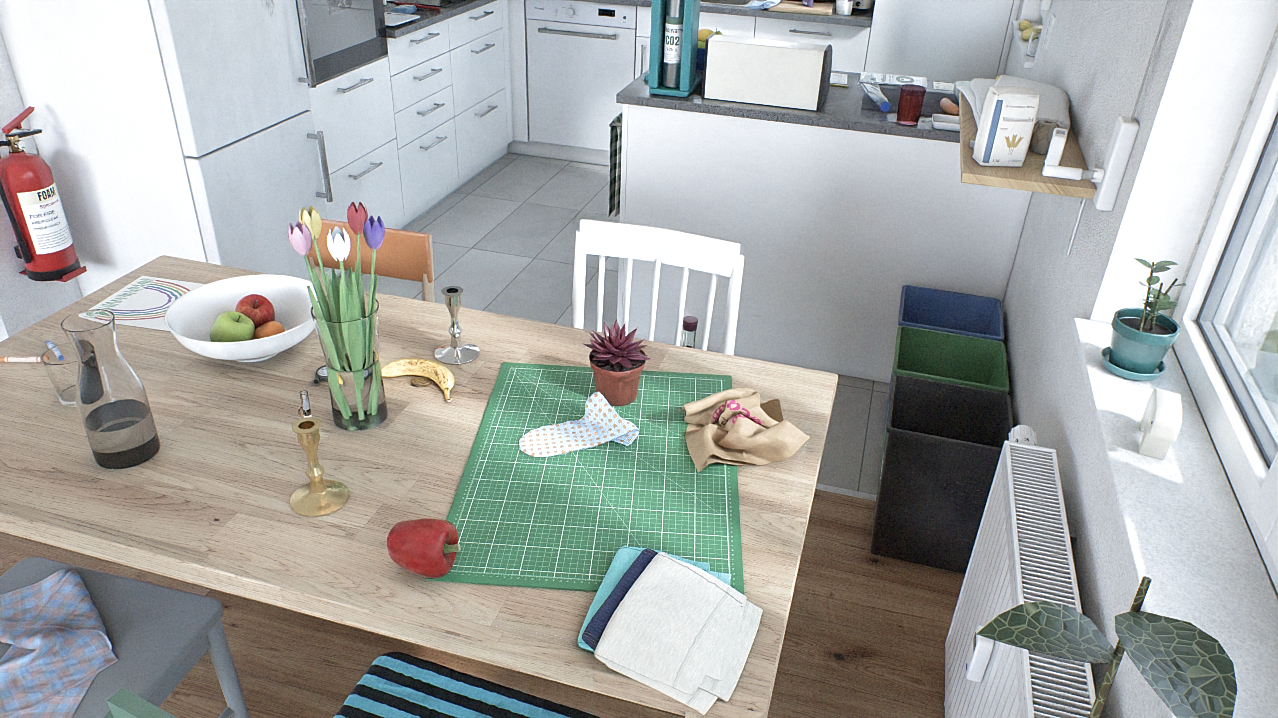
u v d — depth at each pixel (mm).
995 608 1543
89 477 1464
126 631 1561
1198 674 762
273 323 1783
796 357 3269
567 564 1329
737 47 2858
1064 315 2017
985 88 2467
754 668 1183
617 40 4681
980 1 4124
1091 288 1816
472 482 1483
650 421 1651
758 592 1300
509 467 1520
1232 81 1522
